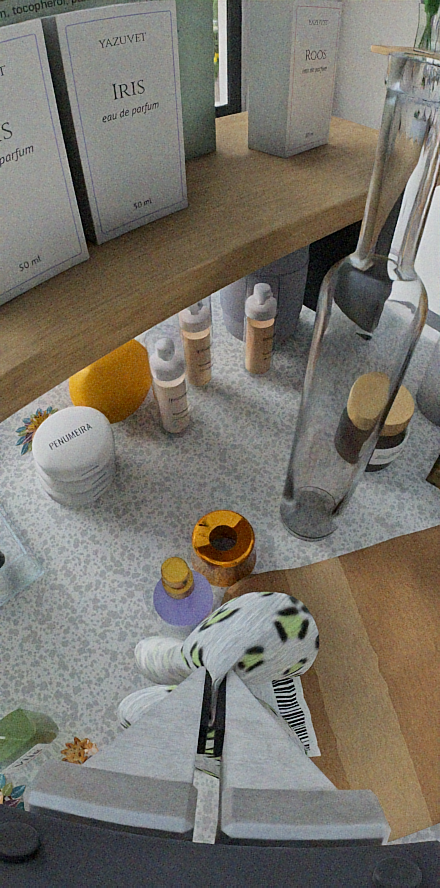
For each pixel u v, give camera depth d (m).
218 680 0.116
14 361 0.173
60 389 0.465
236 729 0.089
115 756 0.073
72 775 0.061
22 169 0.159
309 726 0.279
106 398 0.388
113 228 0.221
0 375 0.169
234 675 0.122
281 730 0.090
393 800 0.247
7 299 0.196
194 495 0.392
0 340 0.181
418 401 0.439
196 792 0.063
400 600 0.324
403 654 0.301
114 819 0.054
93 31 0.138
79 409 0.384
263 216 0.236
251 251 0.226
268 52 0.234
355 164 0.290
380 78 2.791
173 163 0.216
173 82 0.180
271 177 0.270
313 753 0.269
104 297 0.195
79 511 0.385
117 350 0.395
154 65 0.167
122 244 0.221
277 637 0.133
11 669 0.308
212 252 0.214
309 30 0.221
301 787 0.068
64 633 0.325
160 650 0.189
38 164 0.162
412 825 0.234
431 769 0.252
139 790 0.060
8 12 0.145
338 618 0.324
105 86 0.161
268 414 0.441
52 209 0.181
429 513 0.377
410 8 2.193
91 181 0.193
